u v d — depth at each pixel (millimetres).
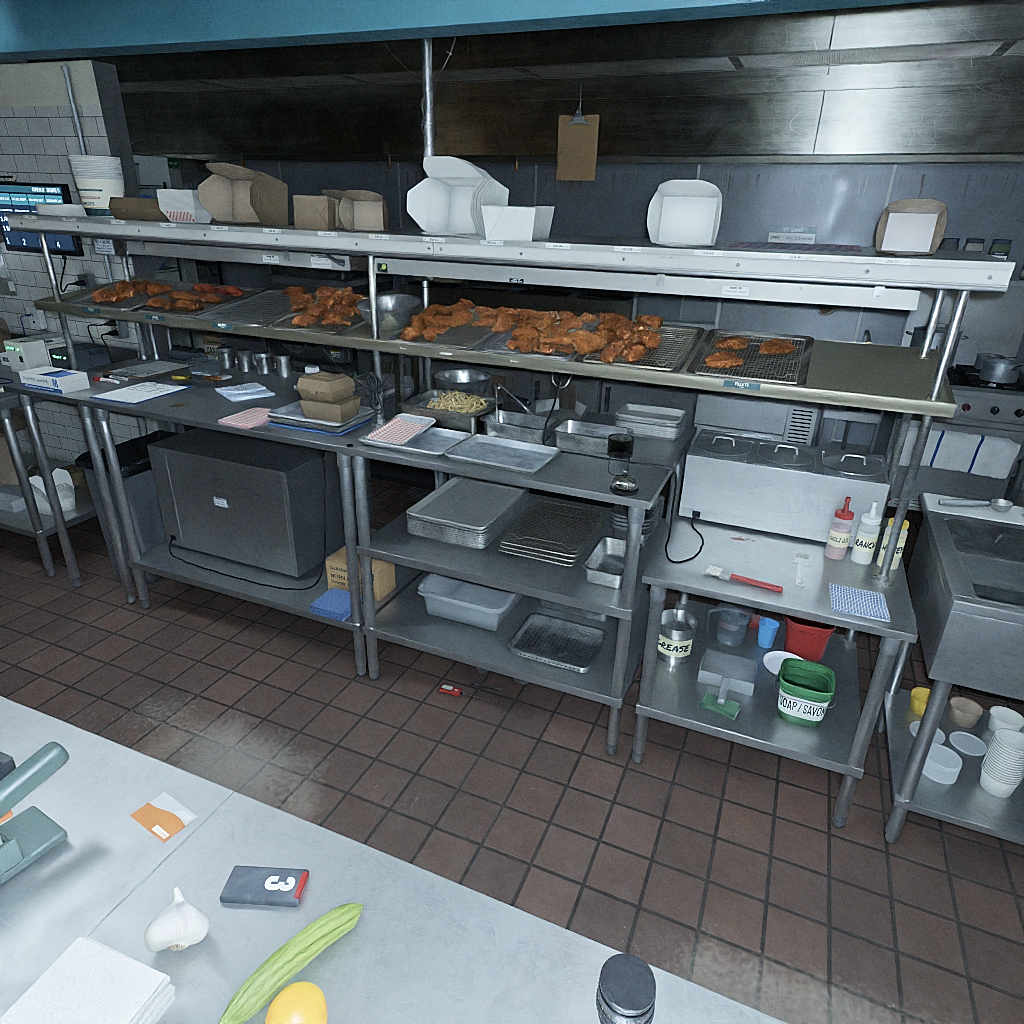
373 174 5414
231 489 2895
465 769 2325
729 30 3037
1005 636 1715
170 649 2898
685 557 2161
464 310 2523
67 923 879
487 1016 789
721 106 3491
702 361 2130
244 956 844
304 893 920
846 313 4487
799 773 2348
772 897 1927
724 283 2034
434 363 4863
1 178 3540
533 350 2272
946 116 3168
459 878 1954
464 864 1995
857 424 4706
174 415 2596
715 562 2136
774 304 4633
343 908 868
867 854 2064
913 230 1777
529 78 3770
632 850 2052
